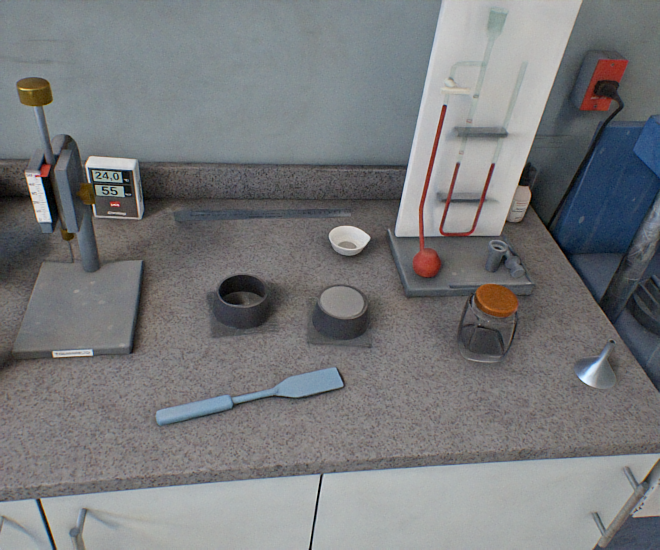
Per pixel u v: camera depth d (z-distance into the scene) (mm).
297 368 887
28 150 1104
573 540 1063
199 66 1048
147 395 828
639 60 1156
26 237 1053
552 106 1191
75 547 773
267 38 1033
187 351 893
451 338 964
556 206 1352
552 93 1174
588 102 1145
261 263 1059
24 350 847
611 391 913
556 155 1266
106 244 1059
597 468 918
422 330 971
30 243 1043
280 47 1046
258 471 770
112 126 1095
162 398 827
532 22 900
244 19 1009
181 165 1145
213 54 1038
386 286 1044
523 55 930
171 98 1077
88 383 835
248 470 765
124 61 1027
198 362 879
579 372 930
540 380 915
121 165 1052
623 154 1185
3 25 970
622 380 932
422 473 865
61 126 1084
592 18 1091
